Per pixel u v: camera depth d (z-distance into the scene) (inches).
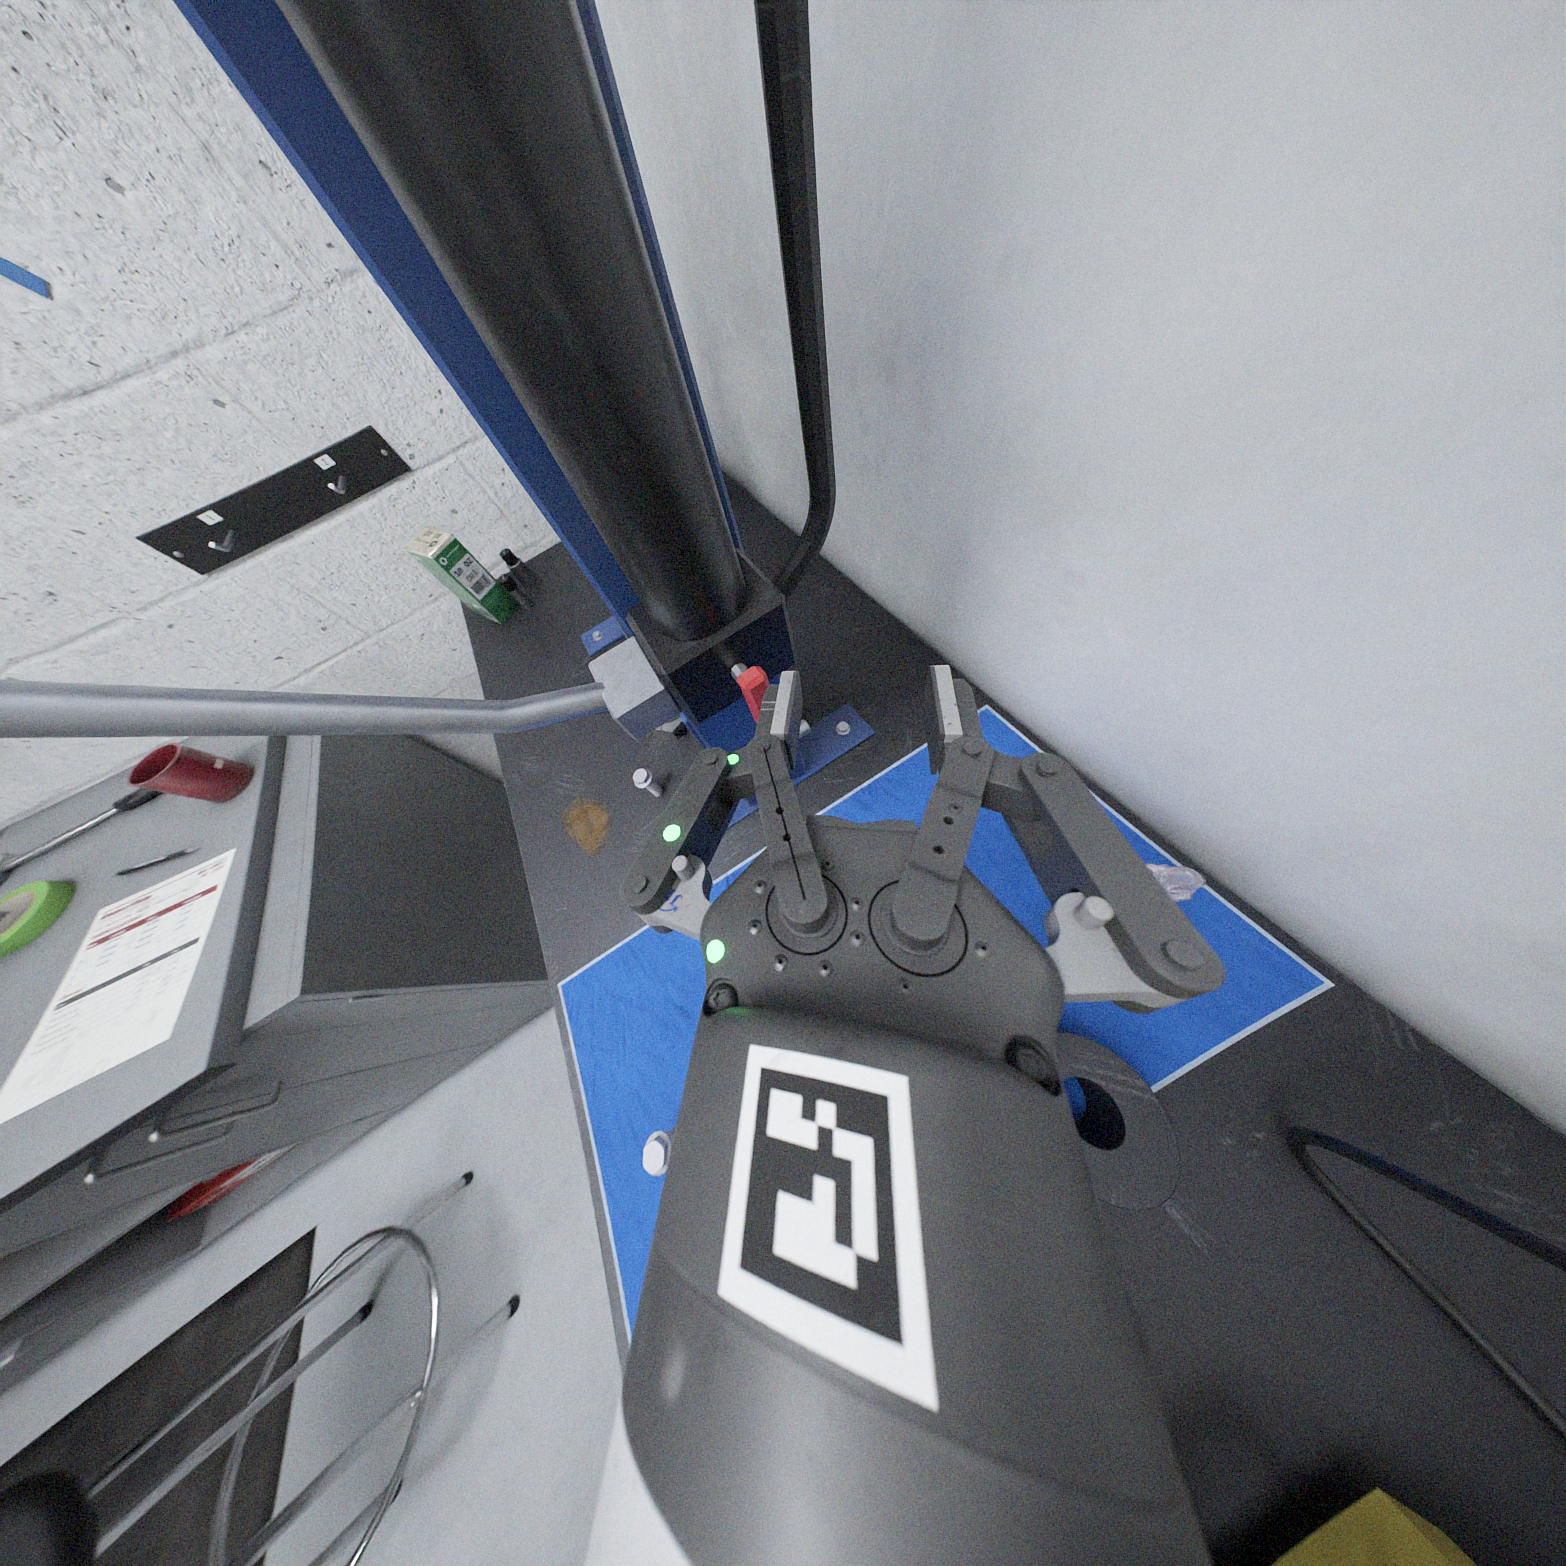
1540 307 7.07
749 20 14.91
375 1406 43.16
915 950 3.84
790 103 5.08
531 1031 53.79
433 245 4.31
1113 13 8.76
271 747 35.09
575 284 4.37
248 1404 38.10
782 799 4.94
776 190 5.59
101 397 25.23
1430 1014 13.38
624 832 23.13
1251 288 8.70
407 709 7.66
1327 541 9.49
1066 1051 13.19
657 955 19.69
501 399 6.37
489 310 4.52
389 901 32.73
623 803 24.00
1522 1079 12.72
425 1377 36.11
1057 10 9.28
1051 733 19.36
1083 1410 2.04
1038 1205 2.38
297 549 32.36
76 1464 47.56
